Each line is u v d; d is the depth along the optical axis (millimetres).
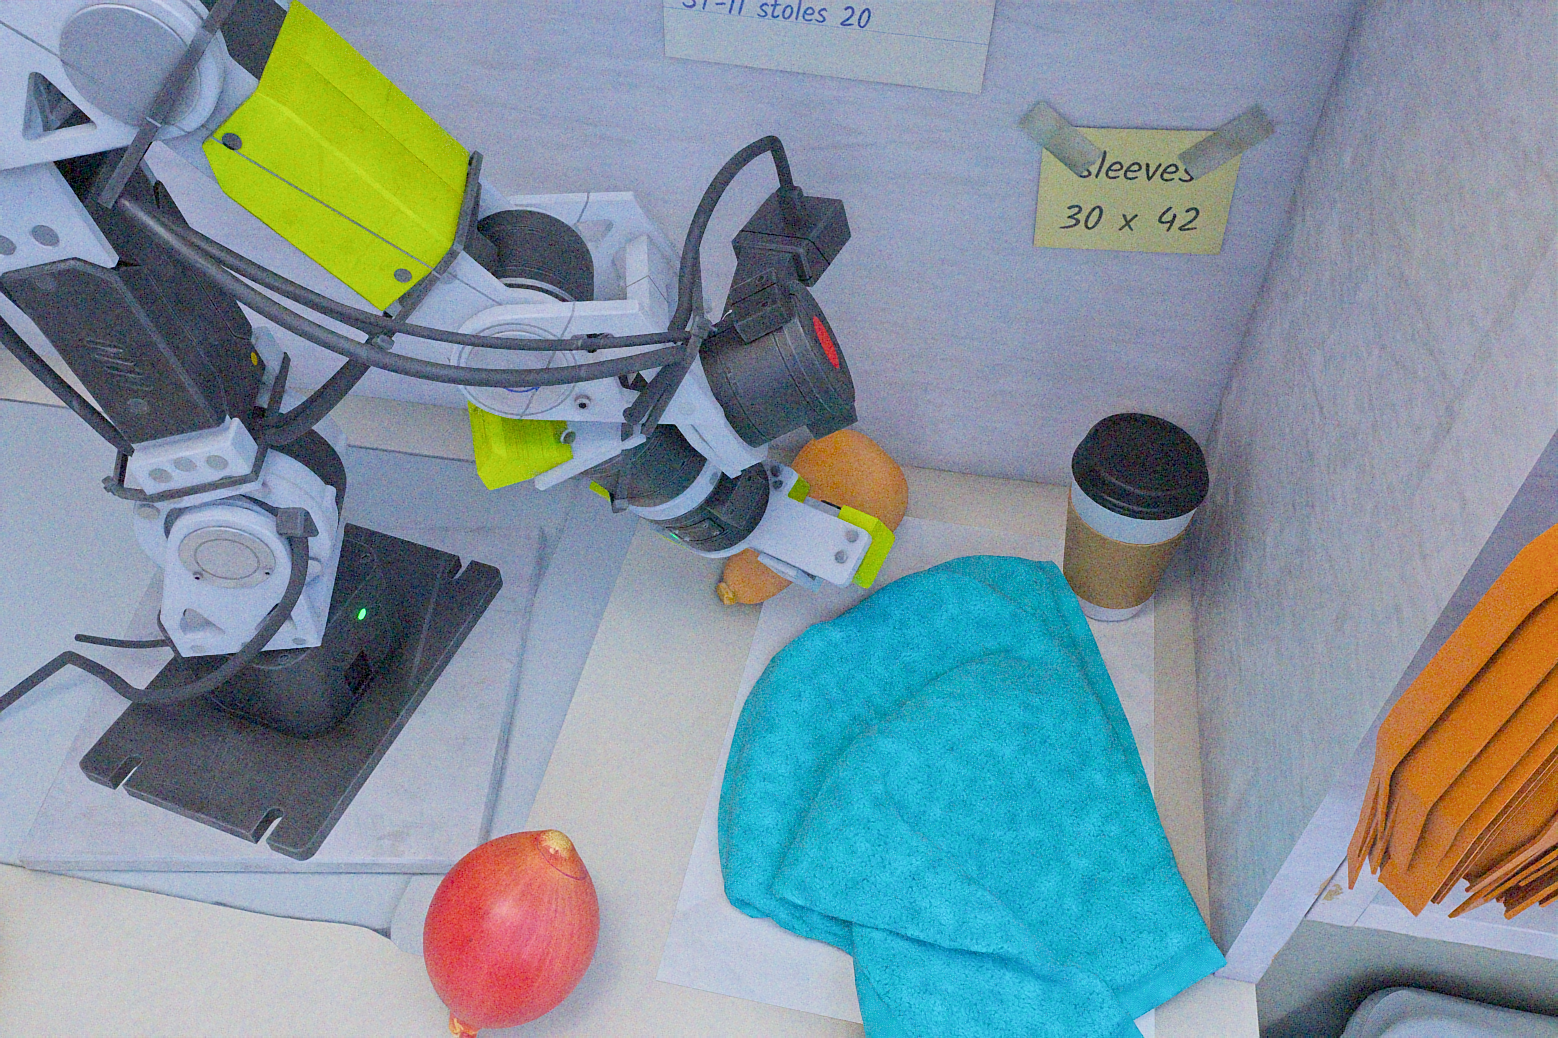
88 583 674
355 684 592
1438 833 317
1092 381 666
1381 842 344
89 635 612
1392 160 433
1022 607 607
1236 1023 506
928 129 577
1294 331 531
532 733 606
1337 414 456
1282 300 558
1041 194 589
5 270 402
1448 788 307
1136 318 631
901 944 495
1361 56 488
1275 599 504
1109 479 576
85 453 747
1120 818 553
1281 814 457
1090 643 625
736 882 525
